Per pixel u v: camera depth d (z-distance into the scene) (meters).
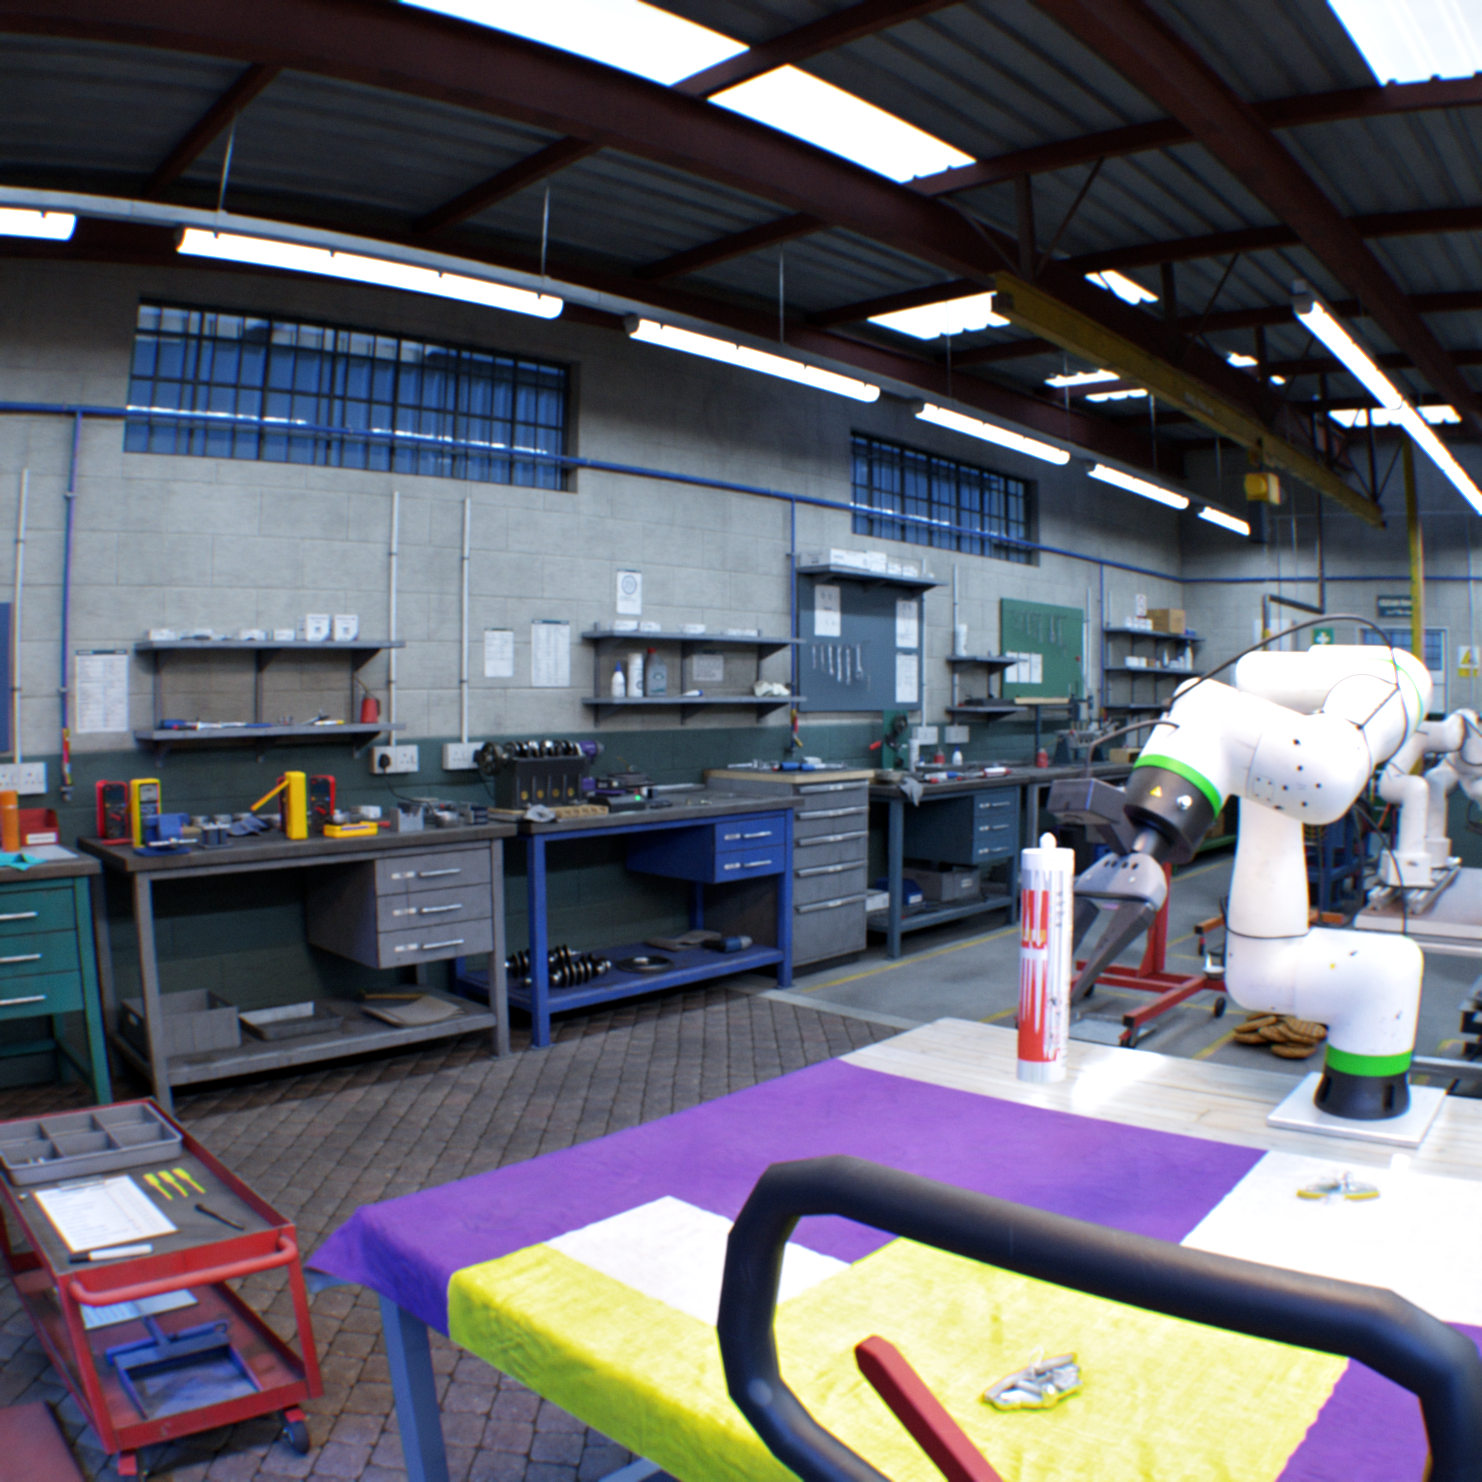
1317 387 7.573
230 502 4.179
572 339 5.317
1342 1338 0.316
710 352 4.618
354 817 4.414
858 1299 1.102
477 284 3.776
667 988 5.615
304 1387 1.823
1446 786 3.092
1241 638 9.983
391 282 3.580
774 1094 1.747
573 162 4.135
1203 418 5.305
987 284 4.781
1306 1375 0.864
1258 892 1.564
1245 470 9.813
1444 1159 1.298
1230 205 4.410
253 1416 1.921
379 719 4.737
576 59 3.071
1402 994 1.433
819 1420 0.881
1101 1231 0.395
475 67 2.853
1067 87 3.421
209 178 3.793
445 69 2.784
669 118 3.390
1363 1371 0.850
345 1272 1.232
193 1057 3.649
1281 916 1.551
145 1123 2.309
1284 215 3.598
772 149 3.737
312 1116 3.682
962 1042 2.006
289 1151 3.357
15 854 3.278
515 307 3.950
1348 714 1.174
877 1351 0.467
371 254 3.463
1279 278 5.354
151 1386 1.758
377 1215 1.257
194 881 4.164
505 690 5.189
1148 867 1.121
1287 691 1.503
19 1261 2.091
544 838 4.571
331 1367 2.156
